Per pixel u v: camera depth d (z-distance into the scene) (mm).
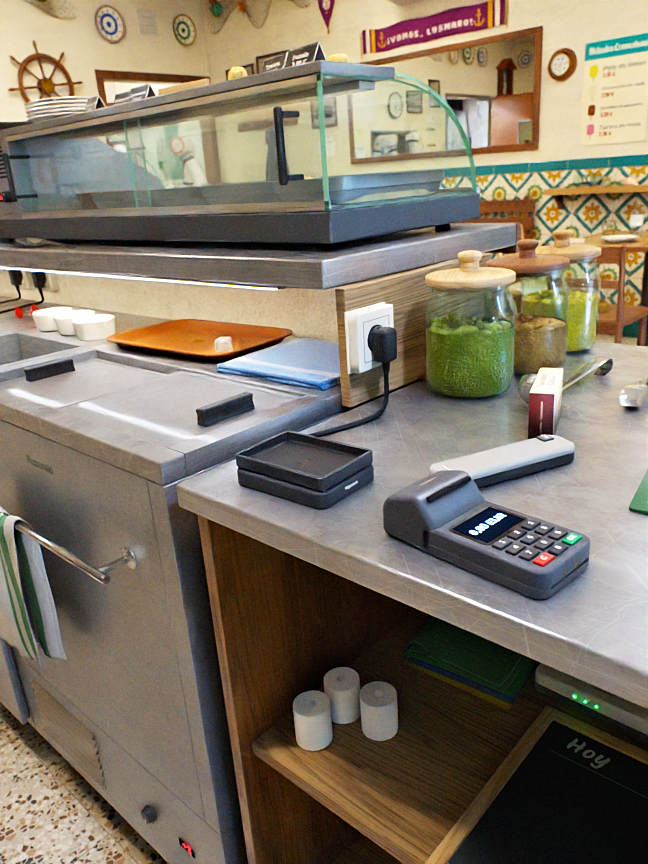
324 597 988
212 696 926
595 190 4479
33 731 1625
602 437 829
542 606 522
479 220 5181
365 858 1138
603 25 4290
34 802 1435
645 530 618
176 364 1225
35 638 1183
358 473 732
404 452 826
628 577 551
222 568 829
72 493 984
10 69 5391
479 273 955
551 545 554
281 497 728
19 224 1633
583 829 767
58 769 1513
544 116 4693
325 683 944
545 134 4724
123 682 1067
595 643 479
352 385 988
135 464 832
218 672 926
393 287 1015
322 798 848
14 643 1176
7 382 1257
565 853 742
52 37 5576
